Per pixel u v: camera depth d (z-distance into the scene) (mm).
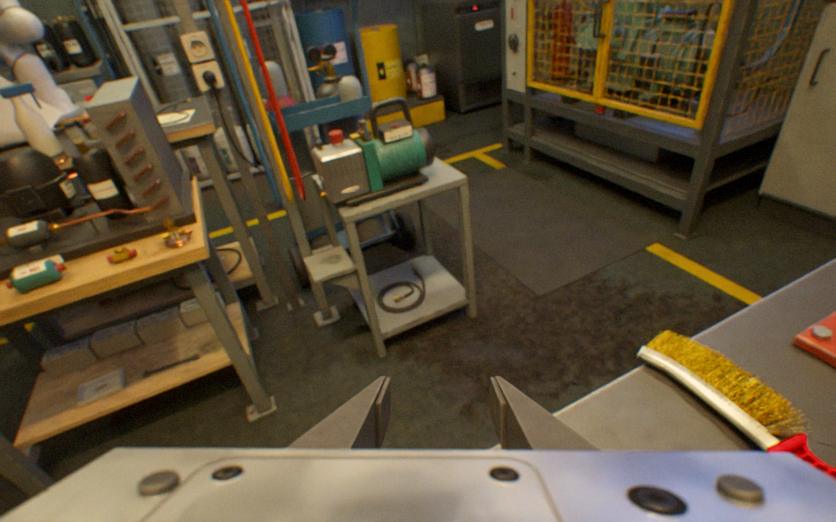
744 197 2271
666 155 2308
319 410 1506
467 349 1650
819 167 1834
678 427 343
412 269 1937
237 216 1766
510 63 2764
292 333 1849
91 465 81
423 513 65
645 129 2042
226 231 2699
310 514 65
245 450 86
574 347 1592
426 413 1442
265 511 66
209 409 1571
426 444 1350
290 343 1800
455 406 1450
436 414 1434
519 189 2656
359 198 1345
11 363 1921
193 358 1498
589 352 1565
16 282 998
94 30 3091
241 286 1921
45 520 64
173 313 1616
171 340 1600
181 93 3248
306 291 2082
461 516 64
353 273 1440
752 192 2301
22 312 1004
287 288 1923
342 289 2059
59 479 1413
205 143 1589
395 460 81
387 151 1323
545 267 1995
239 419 1518
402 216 2172
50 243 1163
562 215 2346
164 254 1096
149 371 1470
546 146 2725
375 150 1294
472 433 1361
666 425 345
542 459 81
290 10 2975
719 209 2209
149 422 1557
